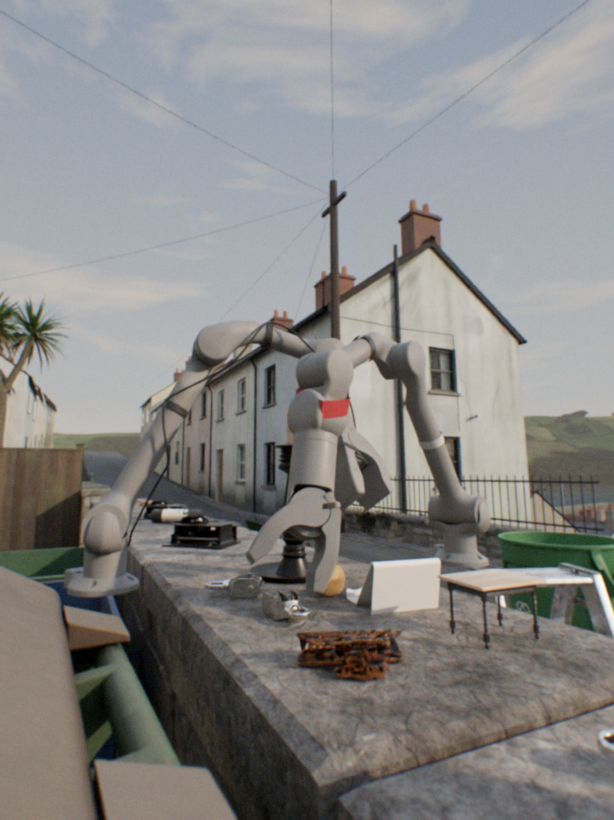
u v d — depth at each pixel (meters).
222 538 1.224
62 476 6.599
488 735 0.349
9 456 6.362
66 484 6.612
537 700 0.386
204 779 0.222
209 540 1.238
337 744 0.319
